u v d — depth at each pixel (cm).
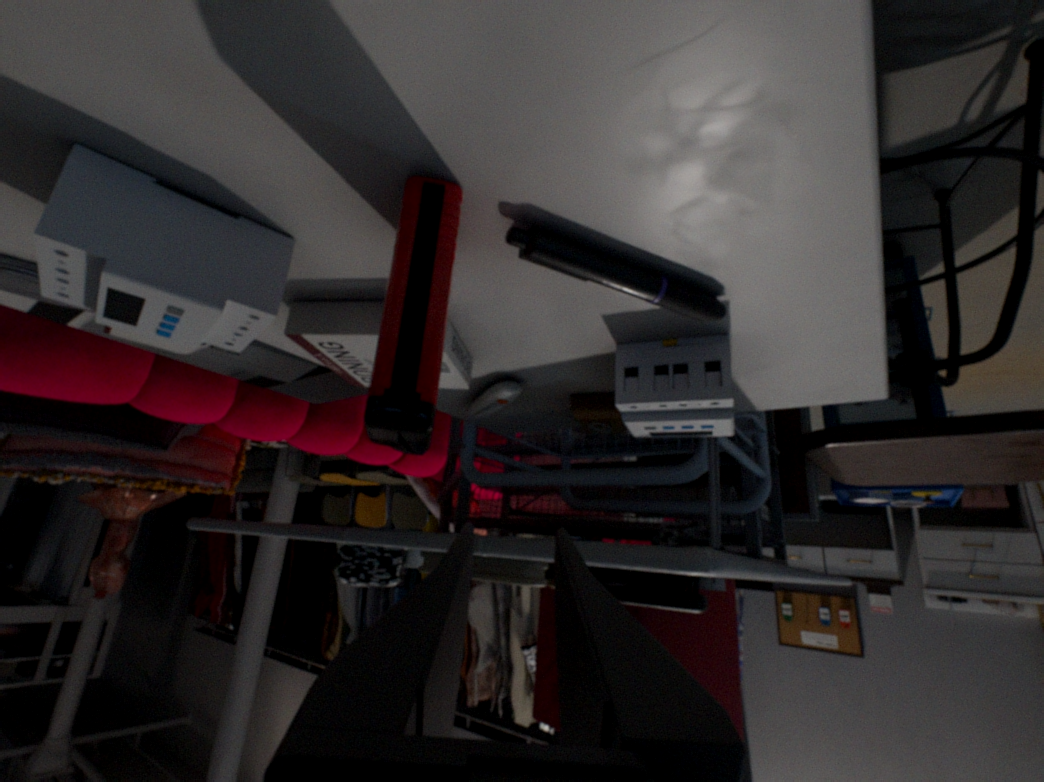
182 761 721.2
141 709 836.9
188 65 16.5
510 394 42.5
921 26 86.7
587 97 16.4
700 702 8.9
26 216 25.7
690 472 54.1
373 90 16.8
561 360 38.3
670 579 56.2
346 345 32.3
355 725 8.1
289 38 15.3
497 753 7.8
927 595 301.9
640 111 16.7
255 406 142.8
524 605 412.1
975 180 117.8
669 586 55.7
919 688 295.2
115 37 15.8
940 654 294.3
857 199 19.8
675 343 32.9
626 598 55.6
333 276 28.9
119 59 16.5
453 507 214.0
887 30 87.7
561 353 37.0
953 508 308.4
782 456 128.9
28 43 16.2
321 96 17.2
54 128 19.7
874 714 303.4
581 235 23.4
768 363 35.6
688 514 126.5
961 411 267.6
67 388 113.0
